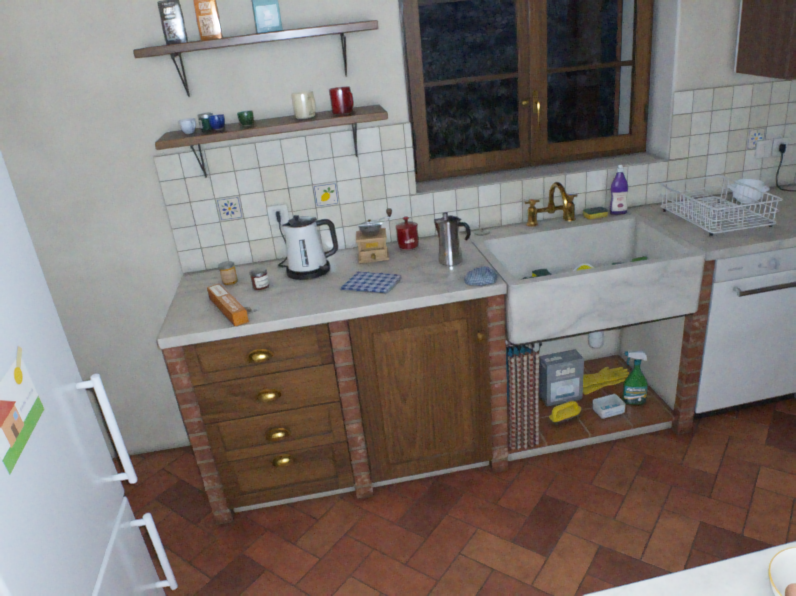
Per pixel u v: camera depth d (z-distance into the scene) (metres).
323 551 2.331
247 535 2.439
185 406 2.257
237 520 2.521
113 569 1.536
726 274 2.402
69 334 2.677
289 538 2.406
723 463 2.533
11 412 1.183
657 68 2.772
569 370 2.798
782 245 2.365
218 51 2.320
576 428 2.693
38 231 2.476
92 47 2.239
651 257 2.644
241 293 2.385
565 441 2.638
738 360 2.600
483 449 2.546
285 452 2.390
